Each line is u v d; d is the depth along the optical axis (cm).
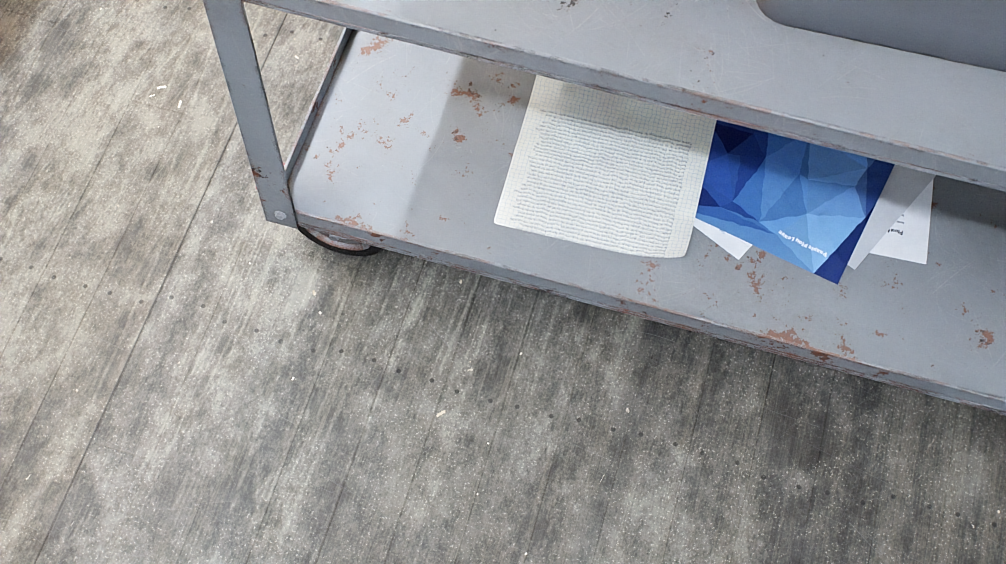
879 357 133.6
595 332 152.9
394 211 140.3
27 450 145.1
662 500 143.9
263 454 145.4
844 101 102.5
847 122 101.6
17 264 155.5
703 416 148.4
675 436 147.3
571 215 140.4
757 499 144.1
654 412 148.6
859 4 100.1
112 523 141.5
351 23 104.7
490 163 143.2
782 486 144.9
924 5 98.2
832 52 104.6
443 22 105.2
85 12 172.6
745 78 103.3
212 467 144.6
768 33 105.4
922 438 147.8
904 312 136.0
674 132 145.2
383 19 102.9
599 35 104.9
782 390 150.1
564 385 149.8
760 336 132.1
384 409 148.1
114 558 139.8
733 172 143.0
